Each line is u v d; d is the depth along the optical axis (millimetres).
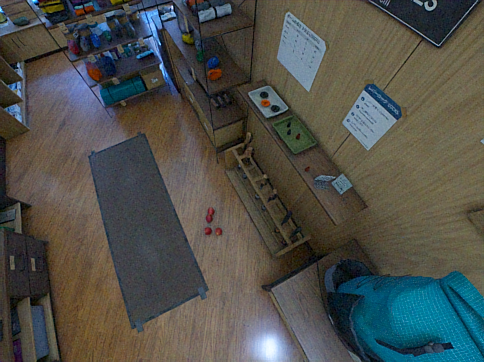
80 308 1649
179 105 2575
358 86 738
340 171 1036
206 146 2309
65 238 1894
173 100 2613
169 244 1867
